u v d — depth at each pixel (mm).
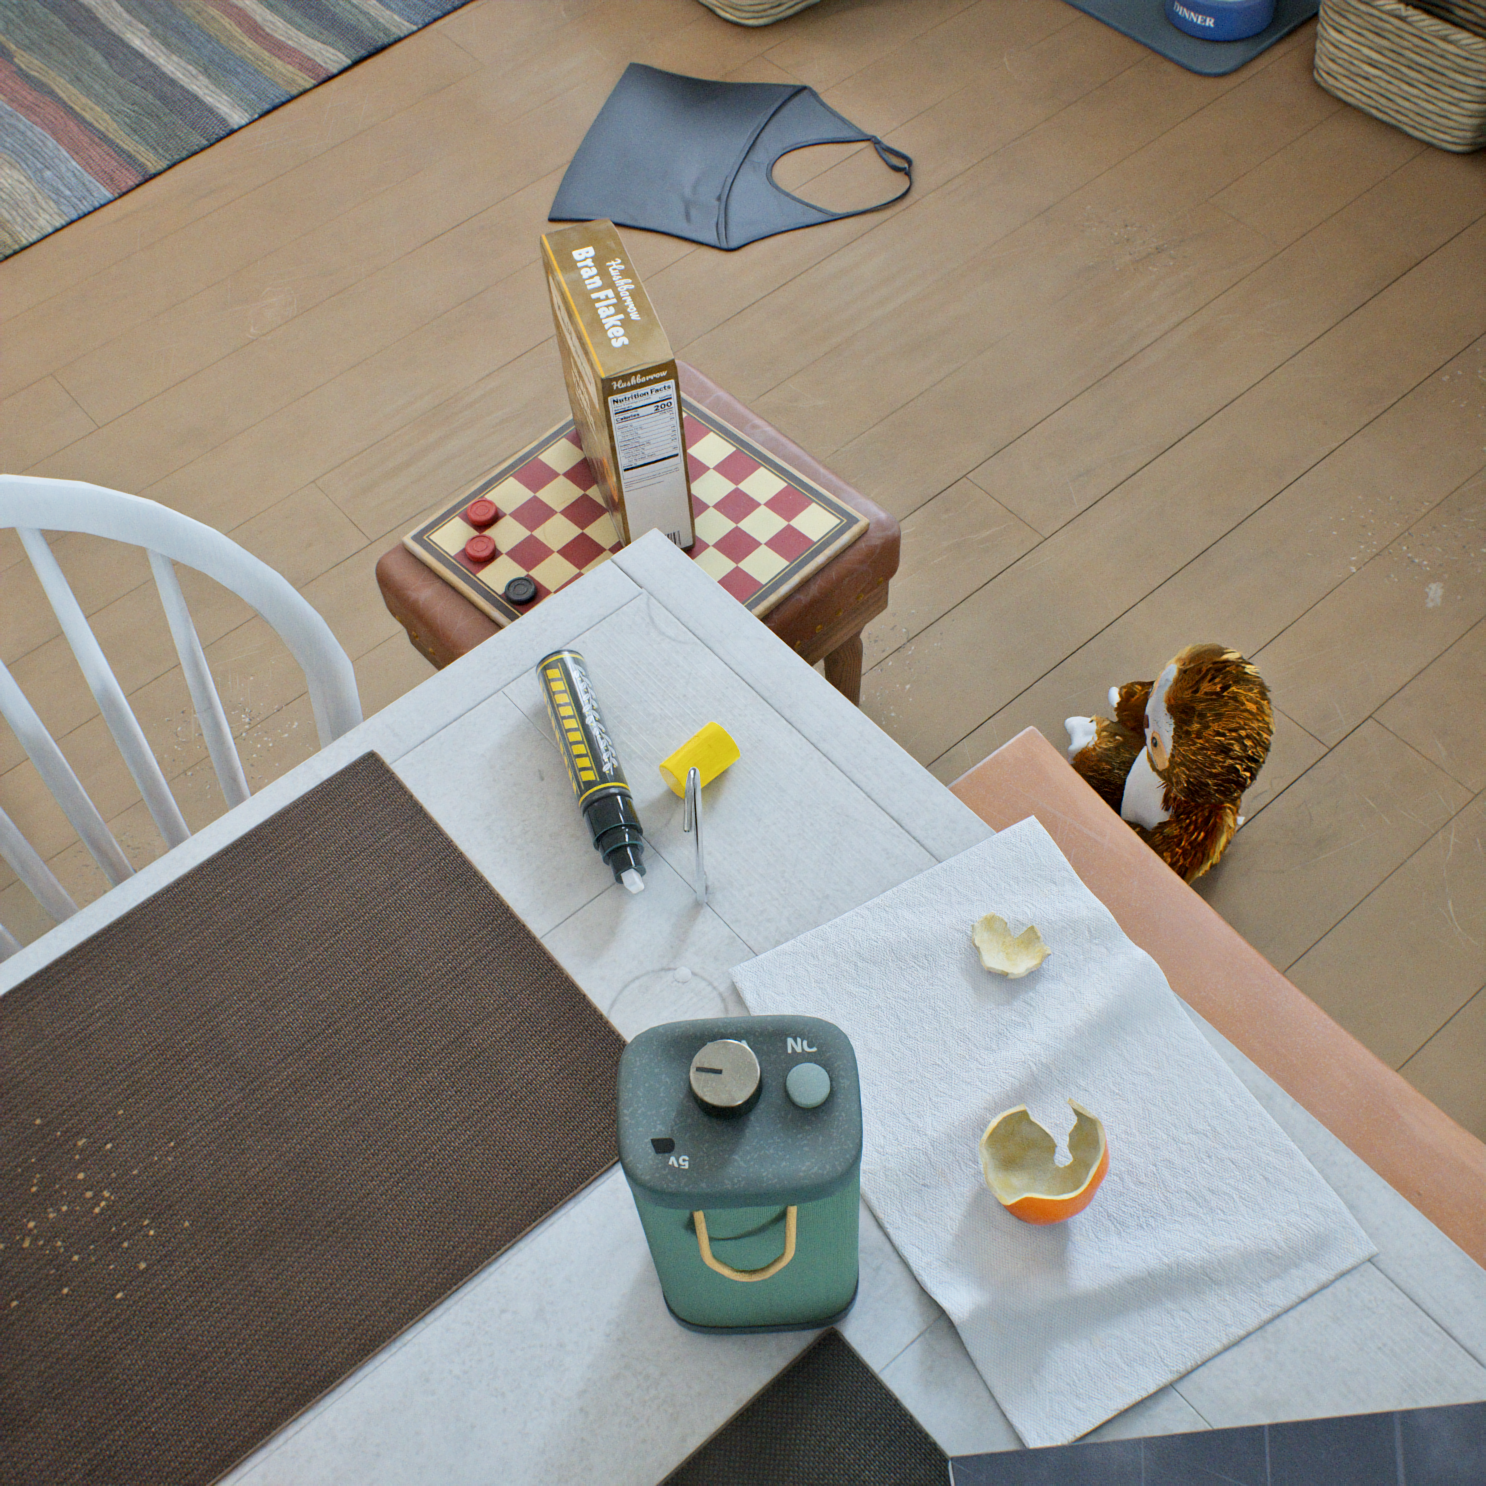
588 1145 843
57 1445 778
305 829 957
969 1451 755
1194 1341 775
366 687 1952
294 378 2245
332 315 2310
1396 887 1731
